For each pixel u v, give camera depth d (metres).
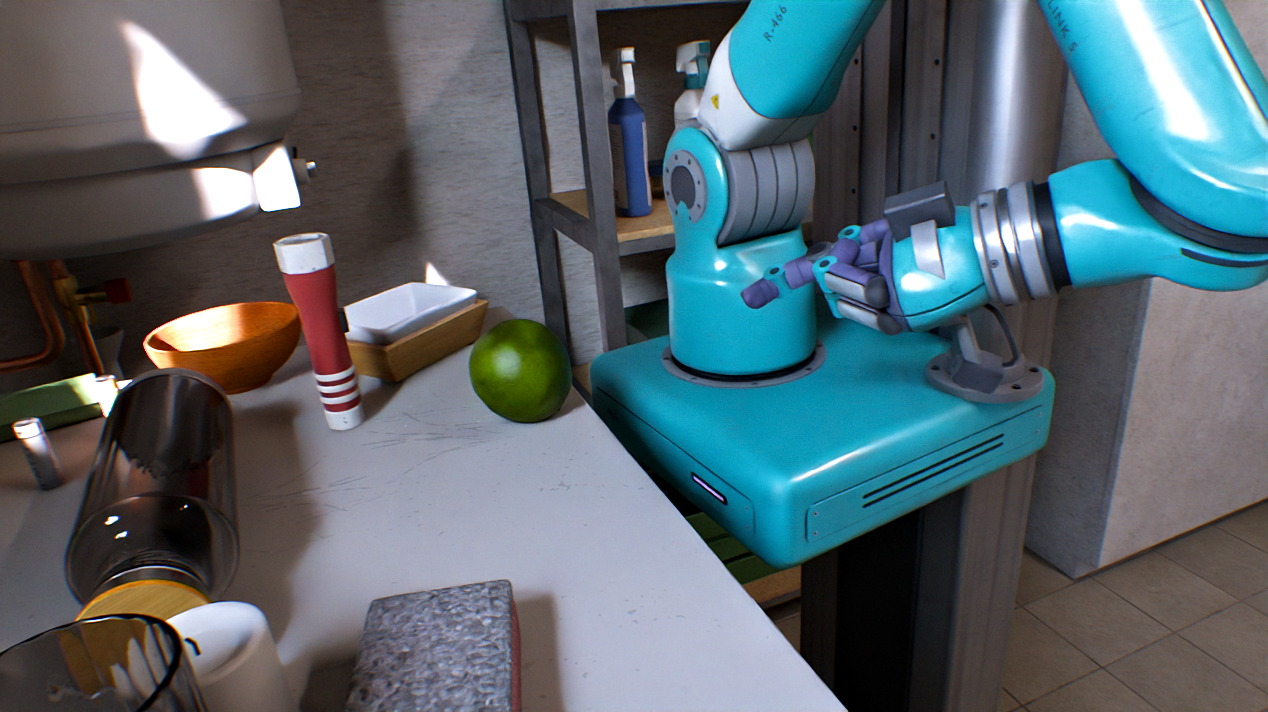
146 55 0.778
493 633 0.332
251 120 0.883
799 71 0.535
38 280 0.932
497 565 0.425
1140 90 0.345
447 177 1.454
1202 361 1.551
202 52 0.819
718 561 0.415
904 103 0.707
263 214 1.356
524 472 0.513
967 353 0.447
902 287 0.399
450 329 0.691
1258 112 0.328
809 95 0.554
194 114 0.822
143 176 0.838
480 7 1.375
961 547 0.788
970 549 0.793
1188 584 1.687
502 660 0.318
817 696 0.328
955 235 0.393
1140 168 0.352
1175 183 0.335
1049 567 1.773
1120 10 0.345
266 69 0.901
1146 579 1.712
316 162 1.360
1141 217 0.355
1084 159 1.476
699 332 0.664
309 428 0.595
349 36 1.313
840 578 0.980
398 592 0.410
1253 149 0.325
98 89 0.761
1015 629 1.608
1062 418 1.662
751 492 0.549
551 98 1.477
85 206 0.825
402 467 0.530
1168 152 0.335
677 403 0.644
